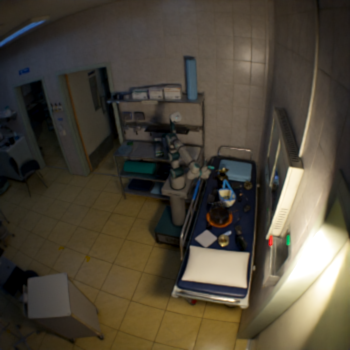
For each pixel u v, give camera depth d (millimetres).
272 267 1218
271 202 1516
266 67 2222
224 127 2890
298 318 947
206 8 1956
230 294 1610
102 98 4257
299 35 989
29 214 3519
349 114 519
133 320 2165
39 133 4586
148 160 3593
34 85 6702
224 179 2493
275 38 1875
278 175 1379
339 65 542
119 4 2102
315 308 790
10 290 2114
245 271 1688
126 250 2941
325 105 732
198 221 2230
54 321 1475
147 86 2803
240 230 2006
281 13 1381
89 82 3729
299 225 982
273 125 1737
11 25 1340
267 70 2239
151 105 2971
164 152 3120
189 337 1982
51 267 2696
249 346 1806
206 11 1982
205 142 3114
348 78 491
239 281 1614
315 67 786
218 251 1841
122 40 2444
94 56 2665
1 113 3608
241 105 2630
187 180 2560
